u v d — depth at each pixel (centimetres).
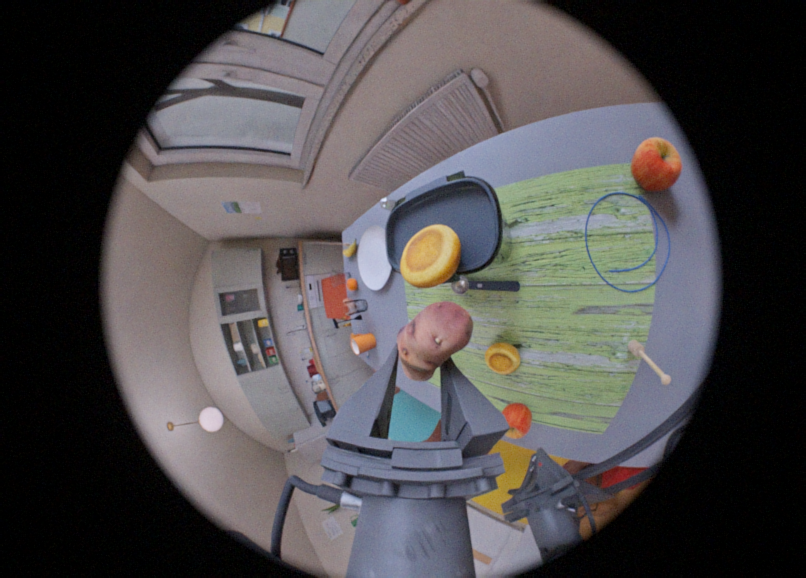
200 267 91.1
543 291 20.5
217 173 37.2
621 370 8.7
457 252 13.3
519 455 35.9
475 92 28.2
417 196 18.1
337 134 52.4
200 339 83.8
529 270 22.0
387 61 19.8
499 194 23.6
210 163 30.8
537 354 21.2
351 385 205.6
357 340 59.4
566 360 17.0
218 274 99.6
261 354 135.1
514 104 33.2
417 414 79.8
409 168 82.3
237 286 119.0
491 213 13.1
